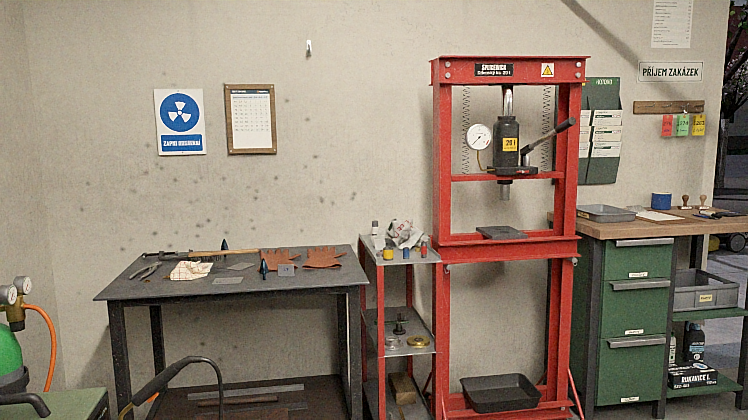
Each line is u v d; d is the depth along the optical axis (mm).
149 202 2388
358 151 2497
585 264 2444
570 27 2561
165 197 2395
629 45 2621
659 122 2711
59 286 2385
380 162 2521
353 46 2418
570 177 2230
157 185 2382
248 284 1921
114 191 2358
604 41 2598
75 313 2414
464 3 2465
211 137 2385
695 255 2799
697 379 2522
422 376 2730
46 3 2201
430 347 2142
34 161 2240
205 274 2041
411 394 2406
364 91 2458
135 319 2460
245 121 2379
